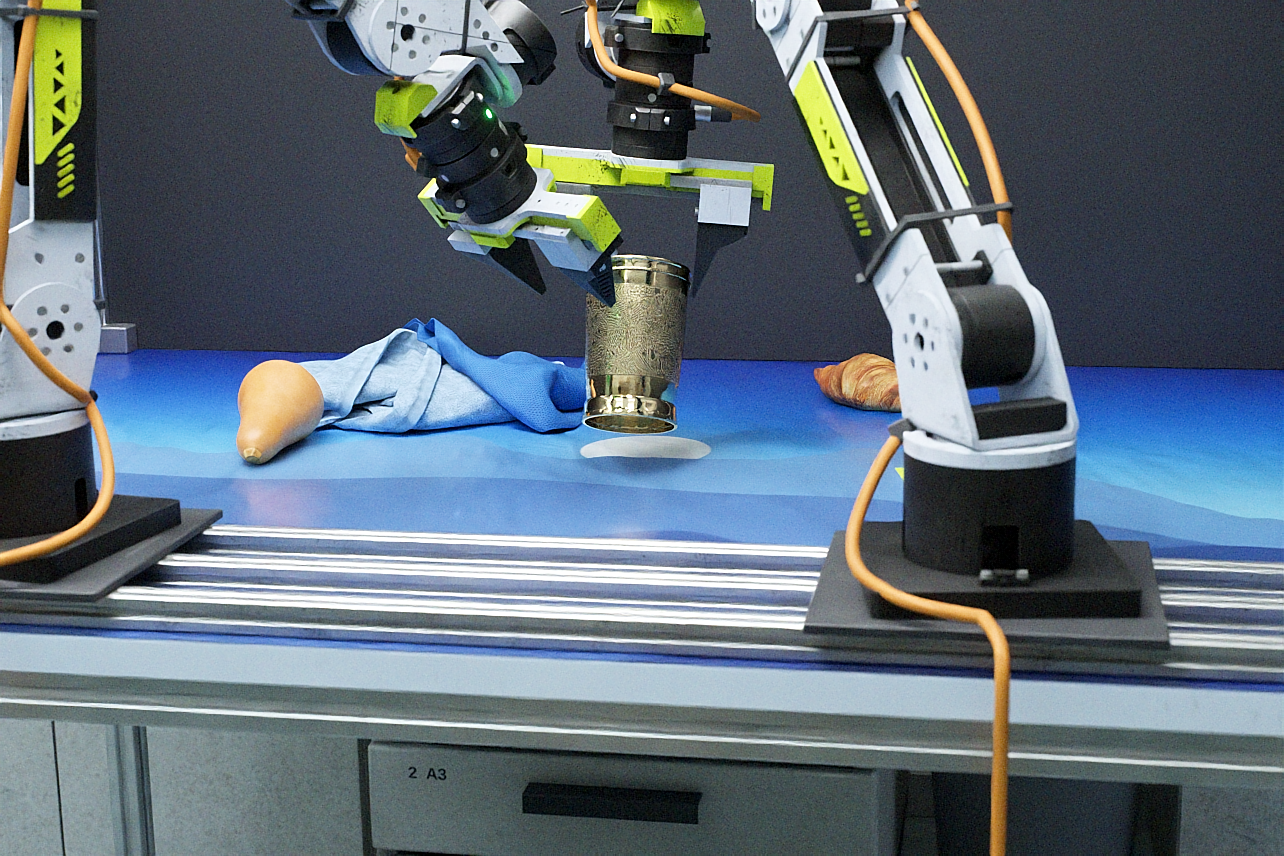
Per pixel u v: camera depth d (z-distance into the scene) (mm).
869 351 1898
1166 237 1823
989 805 2421
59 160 1160
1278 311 1818
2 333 1157
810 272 1892
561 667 1071
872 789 2181
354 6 1260
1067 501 1070
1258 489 1401
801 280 1895
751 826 2217
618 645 1074
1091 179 1824
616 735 1084
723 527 1325
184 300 2019
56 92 1151
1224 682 1016
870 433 1598
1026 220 1843
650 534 1311
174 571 1191
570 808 2217
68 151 1162
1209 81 1786
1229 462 1481
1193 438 1561
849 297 1890
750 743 1070
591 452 1548
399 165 1945
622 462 1513
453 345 1669
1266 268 1812
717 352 1926
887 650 1048
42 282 1169
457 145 1331
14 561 1119
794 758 1067
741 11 1851
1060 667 1031
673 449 1553
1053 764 1041
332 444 1591
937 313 1064
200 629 1120
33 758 2501
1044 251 1846
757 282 1904
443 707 1100
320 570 1173
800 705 1050
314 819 2443
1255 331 1826
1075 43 1801
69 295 1175
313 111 1950
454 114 1307
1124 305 1843
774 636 1057
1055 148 1824
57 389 1180
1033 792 2391
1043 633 1015
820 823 2200
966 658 1039
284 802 2446
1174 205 1815
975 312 1070
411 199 1950
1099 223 1832
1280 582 1137
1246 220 1806
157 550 1195
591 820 2253
